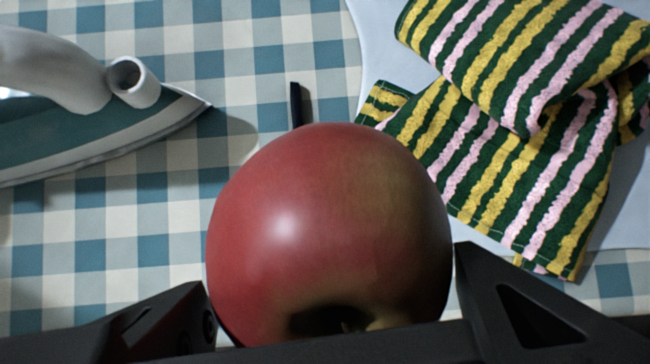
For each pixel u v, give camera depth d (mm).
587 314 101
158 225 414
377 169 110
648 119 415
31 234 415
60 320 403
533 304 107
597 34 366
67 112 364
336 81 430
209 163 421
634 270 396
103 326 84
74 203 419
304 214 103
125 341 93
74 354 80
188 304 119
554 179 380
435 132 400
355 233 102
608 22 372
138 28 444
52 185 422
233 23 442
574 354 94
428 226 110
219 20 442
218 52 437
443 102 393
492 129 397
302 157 112
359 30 434
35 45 305
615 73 358
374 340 73
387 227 104
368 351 72
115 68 355
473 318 115
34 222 417
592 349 94
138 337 94
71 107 348
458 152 405
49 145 381
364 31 434
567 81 345
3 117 359
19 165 390
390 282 104
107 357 81
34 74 306
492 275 114
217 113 428
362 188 106
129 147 417
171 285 405
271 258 103
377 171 110
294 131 125
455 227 405
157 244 411
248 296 108
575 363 92
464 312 126
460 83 377
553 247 382
